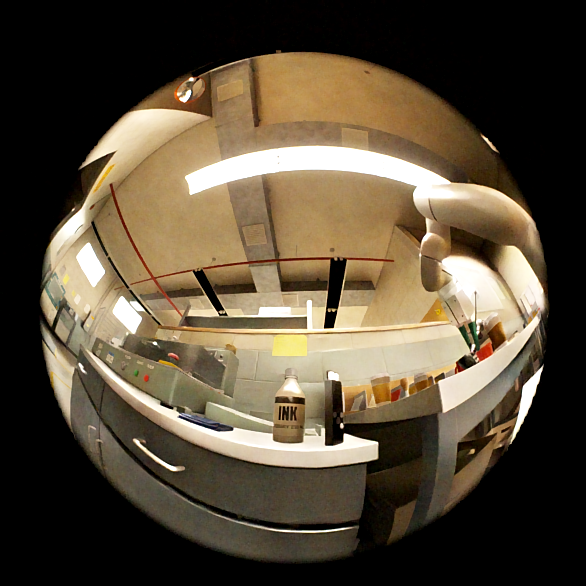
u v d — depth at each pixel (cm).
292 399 25.8
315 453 15.5
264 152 116.6
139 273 315.7
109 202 125.7
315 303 340.2
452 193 11.0
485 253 176.9
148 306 374.3
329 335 101.8
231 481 12.6
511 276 92.0
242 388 82.8
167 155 117.1
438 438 8.5
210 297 304.9
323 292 314.2
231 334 107.7
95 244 180.8
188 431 16.9
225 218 233.1
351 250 276.3
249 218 203.6
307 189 197.8
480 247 189.3
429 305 158.5
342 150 110.9
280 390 27.9
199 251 282.3
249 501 10.1
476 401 9.2
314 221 239.0
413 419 58.3
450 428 8.5
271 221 225.3
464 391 8.7
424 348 85.5
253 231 218.4
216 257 296.0
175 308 346.4
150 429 15.9
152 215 200.5
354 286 312.5
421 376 47.2
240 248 281.7
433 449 8.2
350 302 333.0
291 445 19.2
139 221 200.9
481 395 9.2
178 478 10.4
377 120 88.4
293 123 98.8
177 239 254.7
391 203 194.9
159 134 57.7
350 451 15.0
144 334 457.2
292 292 317.8
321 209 221.9
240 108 73.2
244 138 112.0
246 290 329.5
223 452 15.4
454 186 9.9
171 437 16.1
